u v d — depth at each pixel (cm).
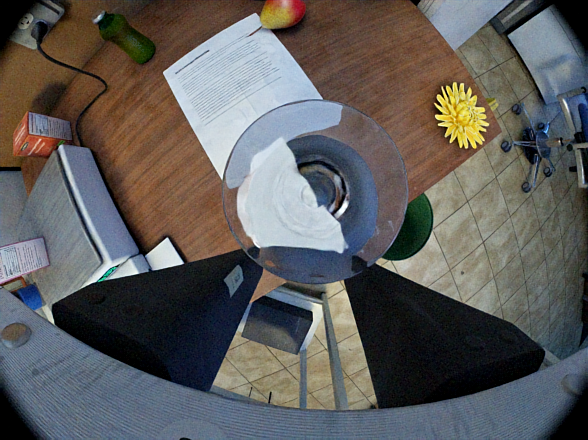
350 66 34.4
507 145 106.4
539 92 103.2
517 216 117.7
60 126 33.9
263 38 34.2
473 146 33.4
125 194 38.8
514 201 116.7
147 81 35.9
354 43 33.7
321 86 35.1
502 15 83.2
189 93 36.0
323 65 34.6
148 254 38.8
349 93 35.0
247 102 35.9
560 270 120.1
